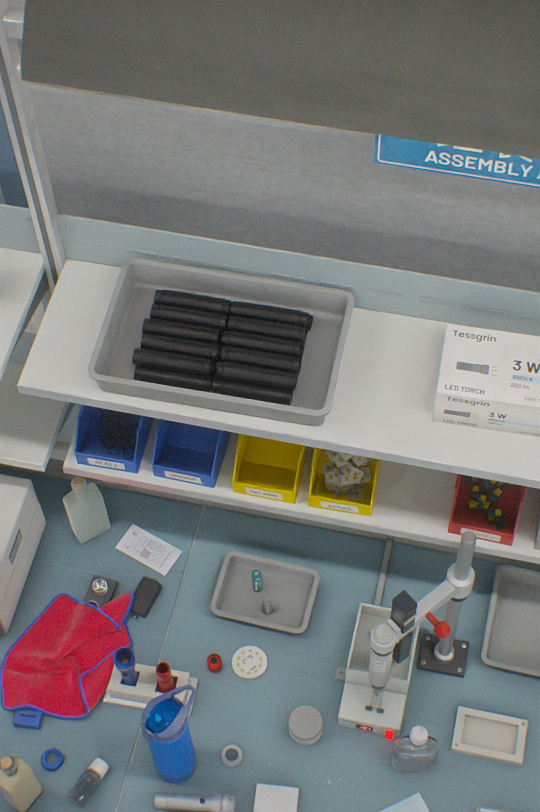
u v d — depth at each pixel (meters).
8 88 1.798
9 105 1.825
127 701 2.440
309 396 1.971
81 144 2.041
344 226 2.063
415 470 2.285
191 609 2.541
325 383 1.982
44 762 2.381
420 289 1.989
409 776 2.365
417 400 1.967
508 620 2.510
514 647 2.482
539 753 2.381
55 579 2.580
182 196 2.089
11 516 2.455
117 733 2.418
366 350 2.016
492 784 2.354
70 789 2.366
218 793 2.327
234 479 2.240
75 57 0.798
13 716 2.439
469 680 2.455
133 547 2.608
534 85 0.755
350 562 2.585
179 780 2.356
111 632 2.510
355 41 0.766
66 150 2.061
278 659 2.484
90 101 1.958
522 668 2.433
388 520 2.237
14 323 2.057
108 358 2.006
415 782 2.359
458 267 2.083
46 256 2.098
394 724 2.369
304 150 1.943
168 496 2.673
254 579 2.506
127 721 2.429
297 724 2.378
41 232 2.047
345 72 0.772
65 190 2.142
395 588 2.554
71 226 2.052
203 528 2.630
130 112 1.959
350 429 1.944
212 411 1.965
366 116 0.777
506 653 2.476
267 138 1.940
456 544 2.219
